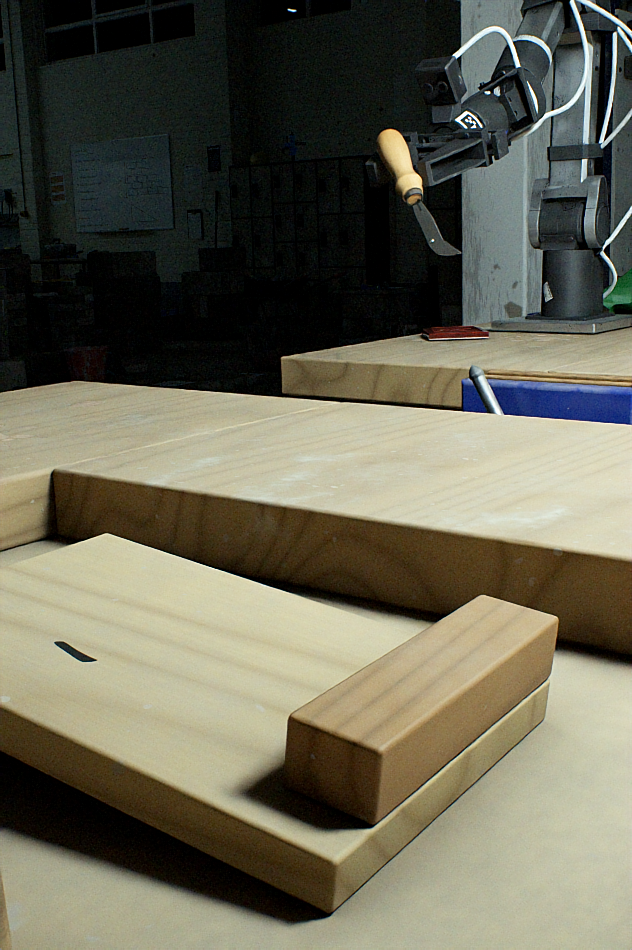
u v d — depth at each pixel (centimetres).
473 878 33.0
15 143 1503.5
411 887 32.7
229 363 884.0
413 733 33.3
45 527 71.8
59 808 37.9
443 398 118.6
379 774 32.0
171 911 31.9
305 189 1192.2
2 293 756.8
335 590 58.9
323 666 42.3
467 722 36.6
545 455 70.2
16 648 42.0
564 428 79.2
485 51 223.2
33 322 1119.9
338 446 75.5
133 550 52.7
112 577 49.3
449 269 810.1
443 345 137.4
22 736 37.4
